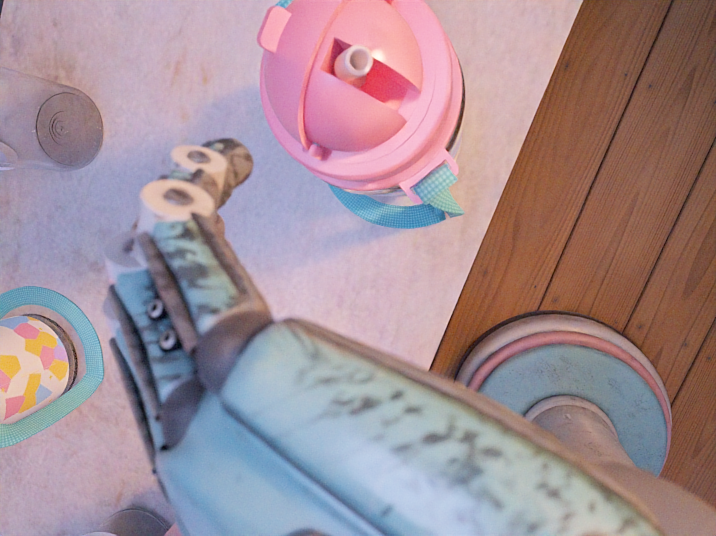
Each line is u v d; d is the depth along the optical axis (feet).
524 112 1.003
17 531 1.389
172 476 0.188
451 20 1.006
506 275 3.478
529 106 1.000
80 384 1.251
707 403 3.349
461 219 1.054
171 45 1.120
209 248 0.202
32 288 1.267
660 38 3.114
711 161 3.153
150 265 0.204
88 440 1.305
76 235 1.230
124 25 1.135
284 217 1.126
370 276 1.107
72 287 1.252
